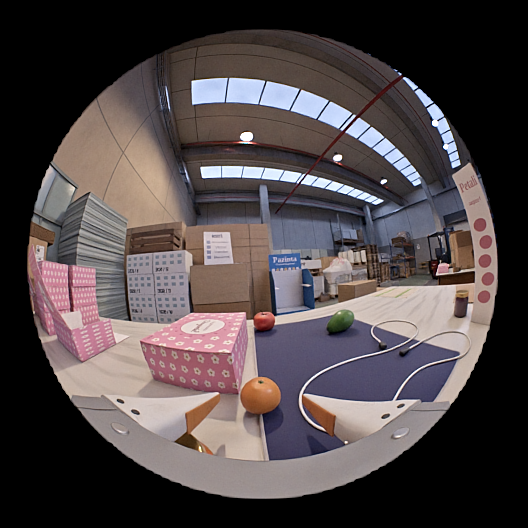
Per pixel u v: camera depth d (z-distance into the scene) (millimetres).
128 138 1065
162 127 2027
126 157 1272
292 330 407
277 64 1015
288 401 134
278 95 2308
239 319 315
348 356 213
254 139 4297
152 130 1675
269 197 8542
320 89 1782
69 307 154
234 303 1453
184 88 1398
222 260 1581
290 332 393
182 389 149
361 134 3322
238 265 1501
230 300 1447
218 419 101
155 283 1289
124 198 1602
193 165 5231
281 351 286
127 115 650
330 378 166
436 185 3627
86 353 95
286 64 988
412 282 4396
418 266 6626
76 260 454
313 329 390
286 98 2417
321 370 193
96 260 731
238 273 1493
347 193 8487
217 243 1632
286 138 4273
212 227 1942
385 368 136
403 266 6506
